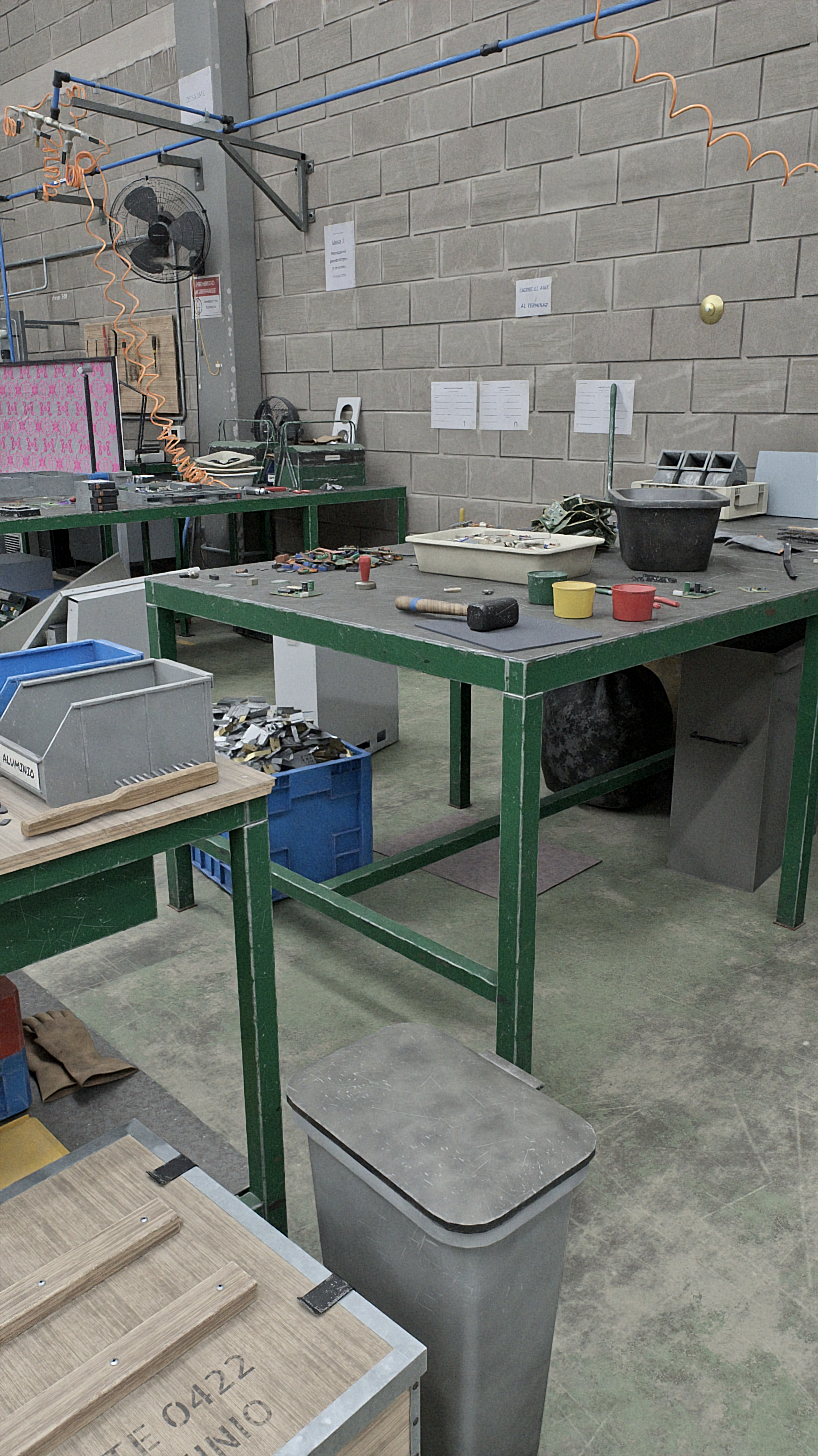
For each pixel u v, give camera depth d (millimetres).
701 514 2594
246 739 2934
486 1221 1110
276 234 5865
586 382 4601
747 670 2807
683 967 2569
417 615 2165
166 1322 1007
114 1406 949
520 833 1883
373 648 2069
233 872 1466
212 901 2925
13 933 1275
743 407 4112
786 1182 1868
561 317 4631
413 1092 1291
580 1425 1432
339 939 2715
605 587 2433
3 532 4129
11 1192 1203
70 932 1327
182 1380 973
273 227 5870
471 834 2718
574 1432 1422
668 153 4121
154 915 1408
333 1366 986
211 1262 1106
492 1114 1250
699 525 2605
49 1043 1905
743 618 2248
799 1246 1728
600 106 4290
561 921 2798
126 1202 1189
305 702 3733
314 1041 2288
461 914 2840
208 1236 1140
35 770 1327
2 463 6956
